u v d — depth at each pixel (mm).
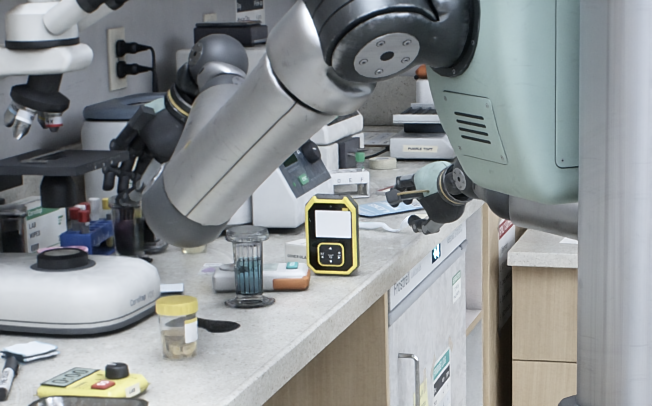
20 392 1596
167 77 3013
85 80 2643
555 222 2011
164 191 1622
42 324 1808
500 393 3401
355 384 2387
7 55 1798
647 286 1406
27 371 1674
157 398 1578
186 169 1590
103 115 2393
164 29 2982
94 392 1537
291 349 1775
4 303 1814
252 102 1499
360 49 1405
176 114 1965
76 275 1837
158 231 1643
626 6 1338
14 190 2367
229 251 2312
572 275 3221
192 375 1661
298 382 2401
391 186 2858
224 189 1584
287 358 1759
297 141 1528
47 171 1787
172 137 1975
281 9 3694
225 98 1836
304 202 2463
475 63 1462
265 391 1685
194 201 1602
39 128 2481
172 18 3019
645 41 1345
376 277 2147
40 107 1810
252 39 2895
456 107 1519
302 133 1514
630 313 1410
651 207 1388
